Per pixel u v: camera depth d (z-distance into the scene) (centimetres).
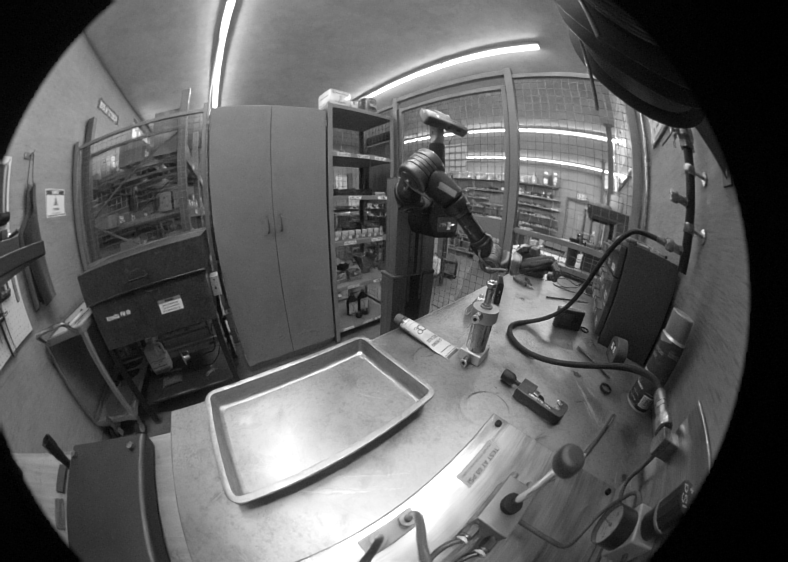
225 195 104.1
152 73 72.9
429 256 105.4
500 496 12.6
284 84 209.2
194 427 22.5
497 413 26.1
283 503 15.9
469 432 24.1
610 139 131.1
